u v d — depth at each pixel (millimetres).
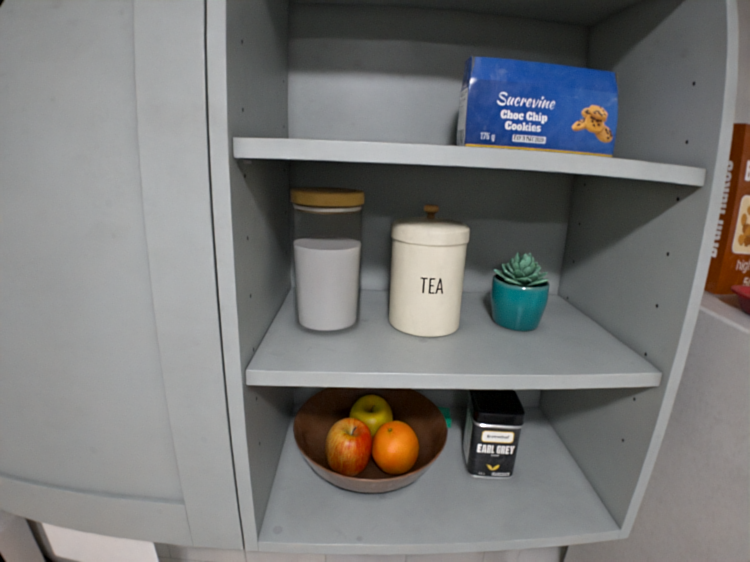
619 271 558
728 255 593
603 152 513
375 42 621
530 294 545
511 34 624
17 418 441
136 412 442
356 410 653
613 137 508
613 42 559
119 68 345
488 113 499
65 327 411
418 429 681
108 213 381
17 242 384
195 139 359
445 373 448
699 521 510
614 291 569
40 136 357
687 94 417
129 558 600
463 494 583
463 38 624
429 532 517
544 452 675
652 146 485
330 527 519
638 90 508
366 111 649
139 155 360
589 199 640
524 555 955
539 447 688
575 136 507
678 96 433
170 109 351
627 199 540
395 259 541
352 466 581
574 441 661
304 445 610
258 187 476
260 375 438
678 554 540
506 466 608
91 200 377
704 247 405
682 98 426
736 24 341
